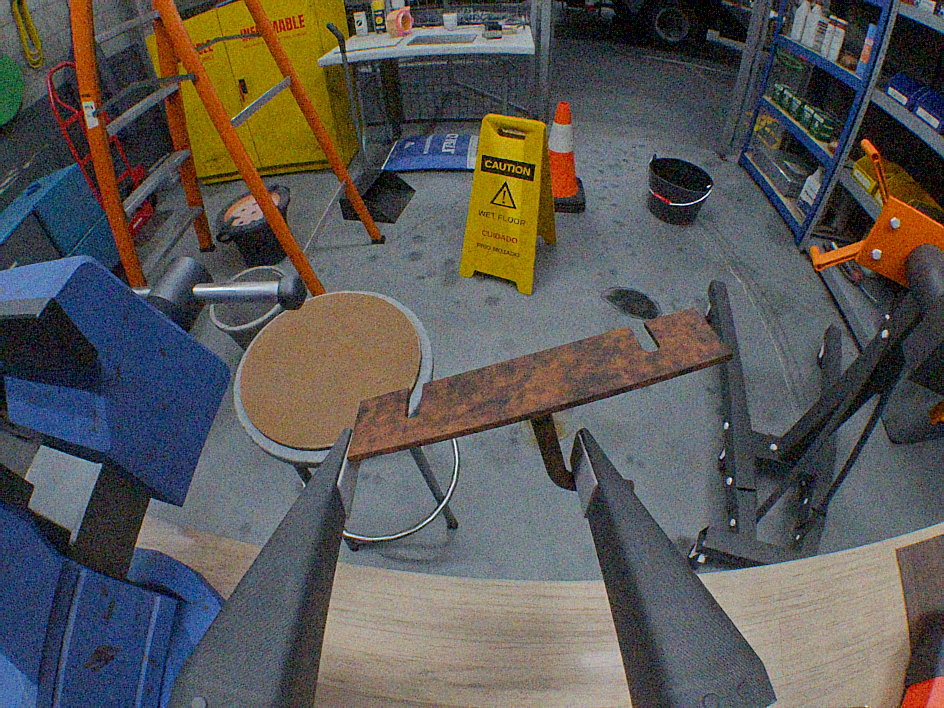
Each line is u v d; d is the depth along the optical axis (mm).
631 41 4887
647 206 2006
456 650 193
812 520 840
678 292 1618
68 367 113
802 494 1038
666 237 1844
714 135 2682
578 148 2414
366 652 192
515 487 1164
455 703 175
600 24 5793
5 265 971
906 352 498
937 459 1037
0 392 1328
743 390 1148
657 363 138
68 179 1223
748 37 1752
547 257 1757
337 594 212
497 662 189
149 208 2212
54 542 119
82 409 131
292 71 1188
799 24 1455
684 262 1734
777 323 1505
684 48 4949
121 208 1115
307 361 685
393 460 1225
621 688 174
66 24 1236
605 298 1602
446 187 2134
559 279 1672
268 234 1678
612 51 4314
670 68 3954
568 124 1697
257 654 81
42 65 1201
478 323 1541
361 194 1903
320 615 107
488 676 184
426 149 2213
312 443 592
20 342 104
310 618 99
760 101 1975
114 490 152
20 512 84
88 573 113
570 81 3344
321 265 1783
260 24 1025
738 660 78
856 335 1391
